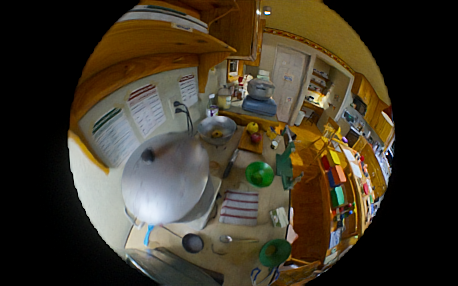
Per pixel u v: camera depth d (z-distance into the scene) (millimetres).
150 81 243
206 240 206
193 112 611
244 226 259
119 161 177
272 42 1277
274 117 788
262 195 359
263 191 373
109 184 115
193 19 109
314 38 683
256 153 542
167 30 72
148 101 270
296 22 498
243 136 626
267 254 154
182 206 115
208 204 224
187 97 503
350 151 709
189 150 195
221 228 251
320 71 1847
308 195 999
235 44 430
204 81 533
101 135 100
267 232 232
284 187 342
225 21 313
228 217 281
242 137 618
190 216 148
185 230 222
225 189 373
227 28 353
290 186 310
